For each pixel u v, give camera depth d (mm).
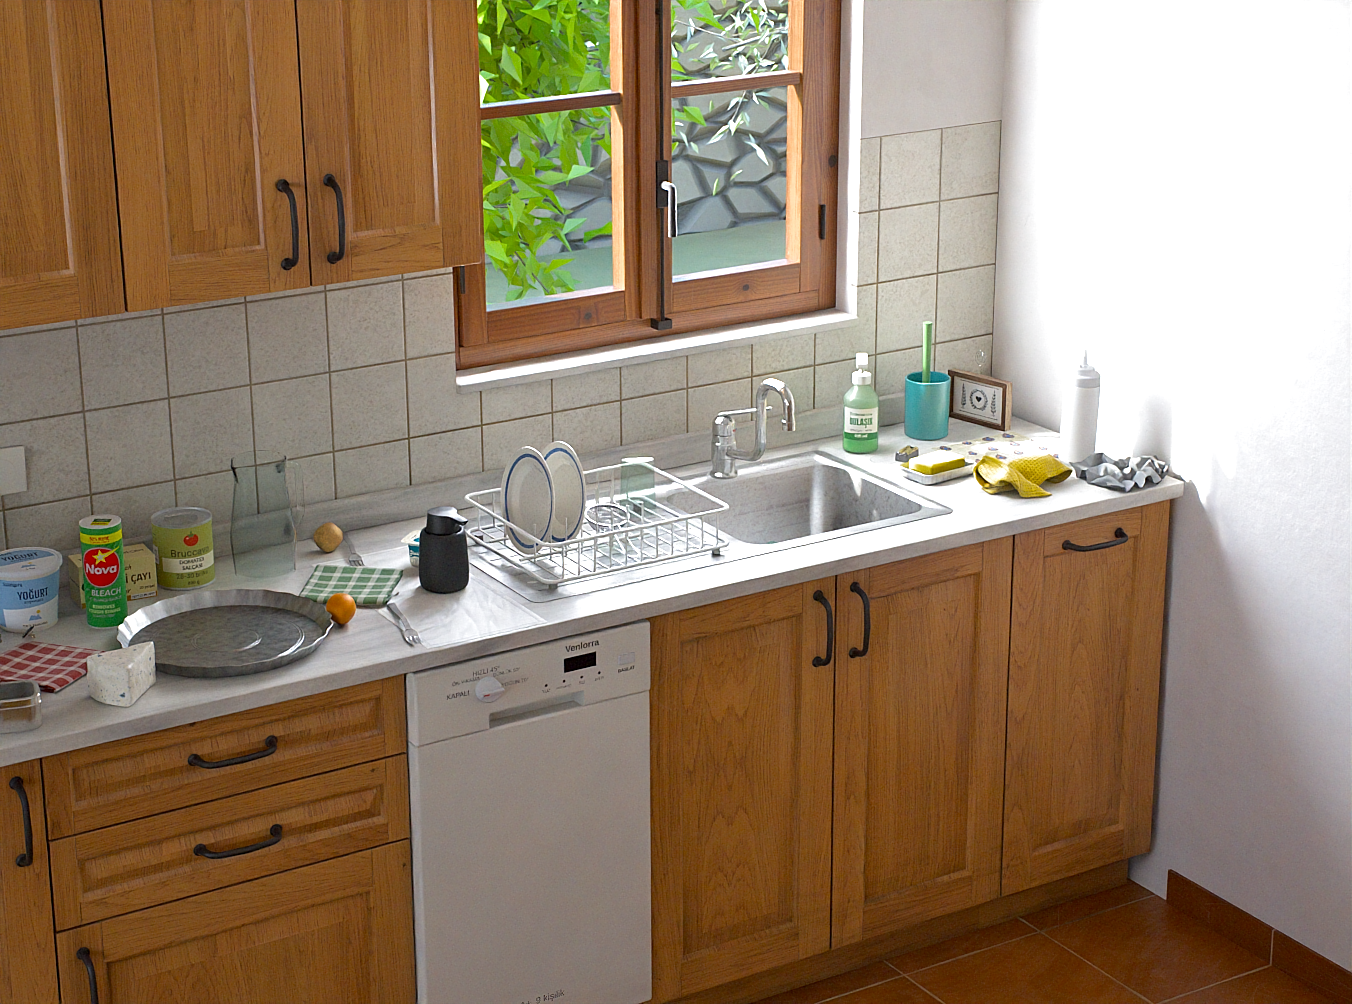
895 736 4849
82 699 4043
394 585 4477
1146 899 5316
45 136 3954
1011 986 4984
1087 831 5195
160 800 4075
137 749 4029
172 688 4080
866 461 5138
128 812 4051
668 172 4994
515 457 4595
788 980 4960
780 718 4692
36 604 4289
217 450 4605
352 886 4306
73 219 4006
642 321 5084
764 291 5203
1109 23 5000
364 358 4707
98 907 4070
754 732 4668
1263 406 4821
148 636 4278
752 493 5051
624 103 4914
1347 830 4833
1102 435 5224
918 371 5304
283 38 4104
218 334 4545
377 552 4656
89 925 4071
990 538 4790
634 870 4577
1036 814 5107
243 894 4200
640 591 4468
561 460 4598
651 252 5025
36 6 3895
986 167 5337
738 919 4769
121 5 3955
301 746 4190
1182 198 4909
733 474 5036
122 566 4309
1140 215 5016
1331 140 4567
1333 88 4543
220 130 4092
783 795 4748
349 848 4282
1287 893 5002
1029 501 4906
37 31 3905
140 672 4037
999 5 5241
